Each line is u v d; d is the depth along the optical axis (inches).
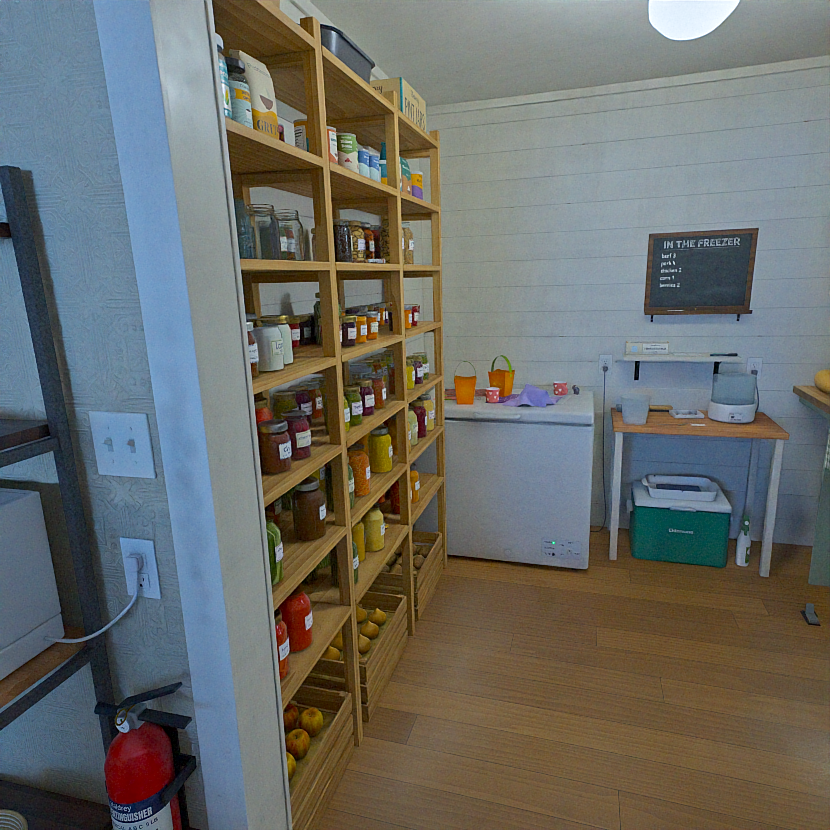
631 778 71.59
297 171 61.27
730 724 79.65
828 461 98.93
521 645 96.78
